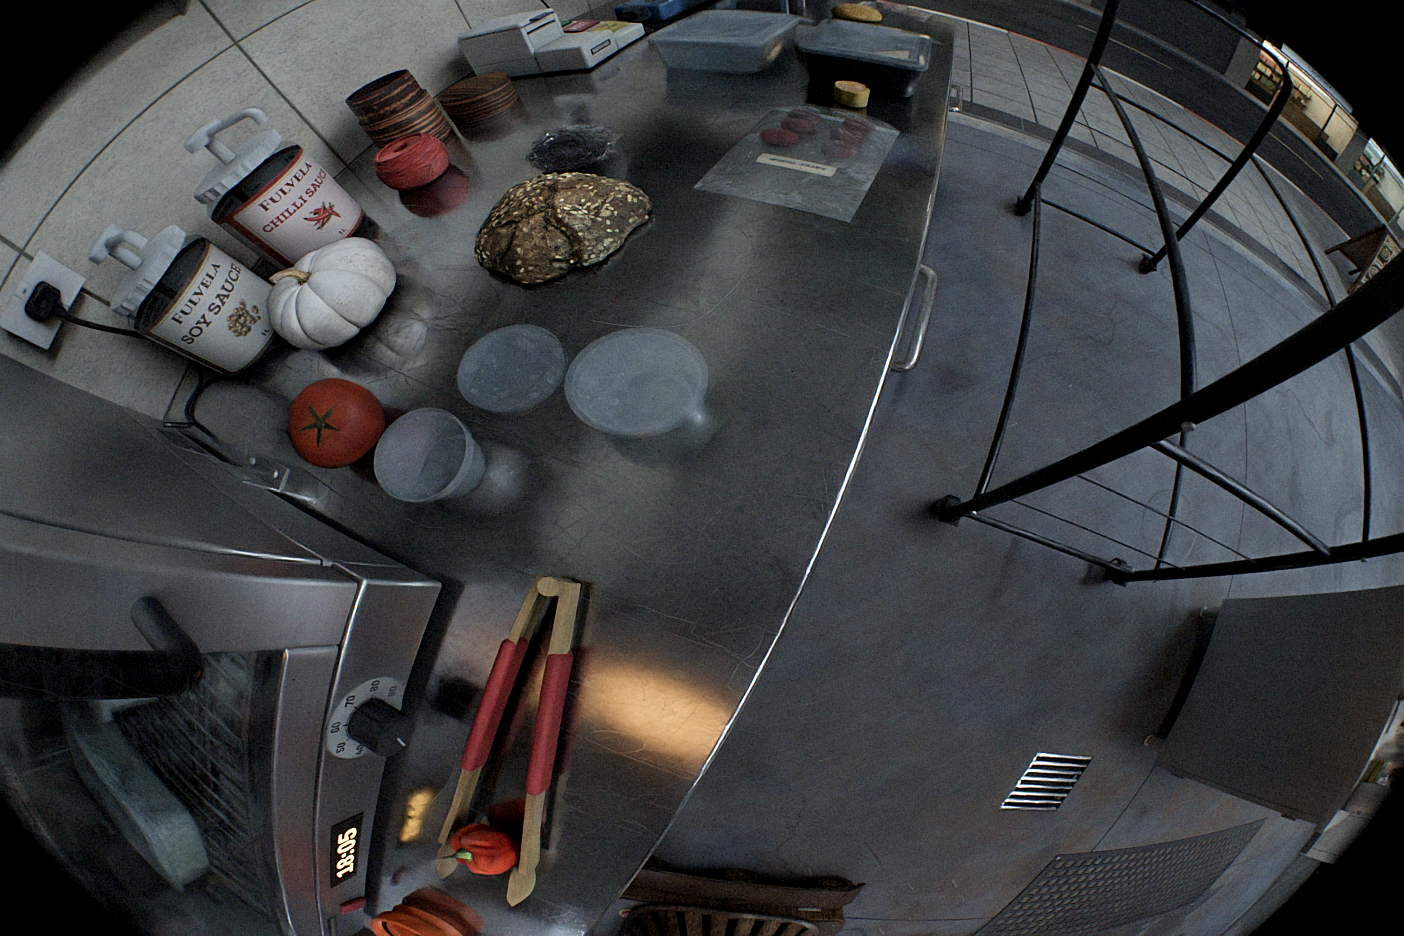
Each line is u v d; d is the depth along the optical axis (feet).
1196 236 3.923
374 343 1.080
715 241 1.041
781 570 0.865
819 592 3.535
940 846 2.830
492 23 1.103
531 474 0.951
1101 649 3.125
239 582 0.425
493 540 0.928
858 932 2.580
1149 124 4.648
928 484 3.632
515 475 0.954
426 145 1.093
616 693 0.839
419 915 0.676
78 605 0.200
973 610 3.369
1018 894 2.452
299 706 0.542
